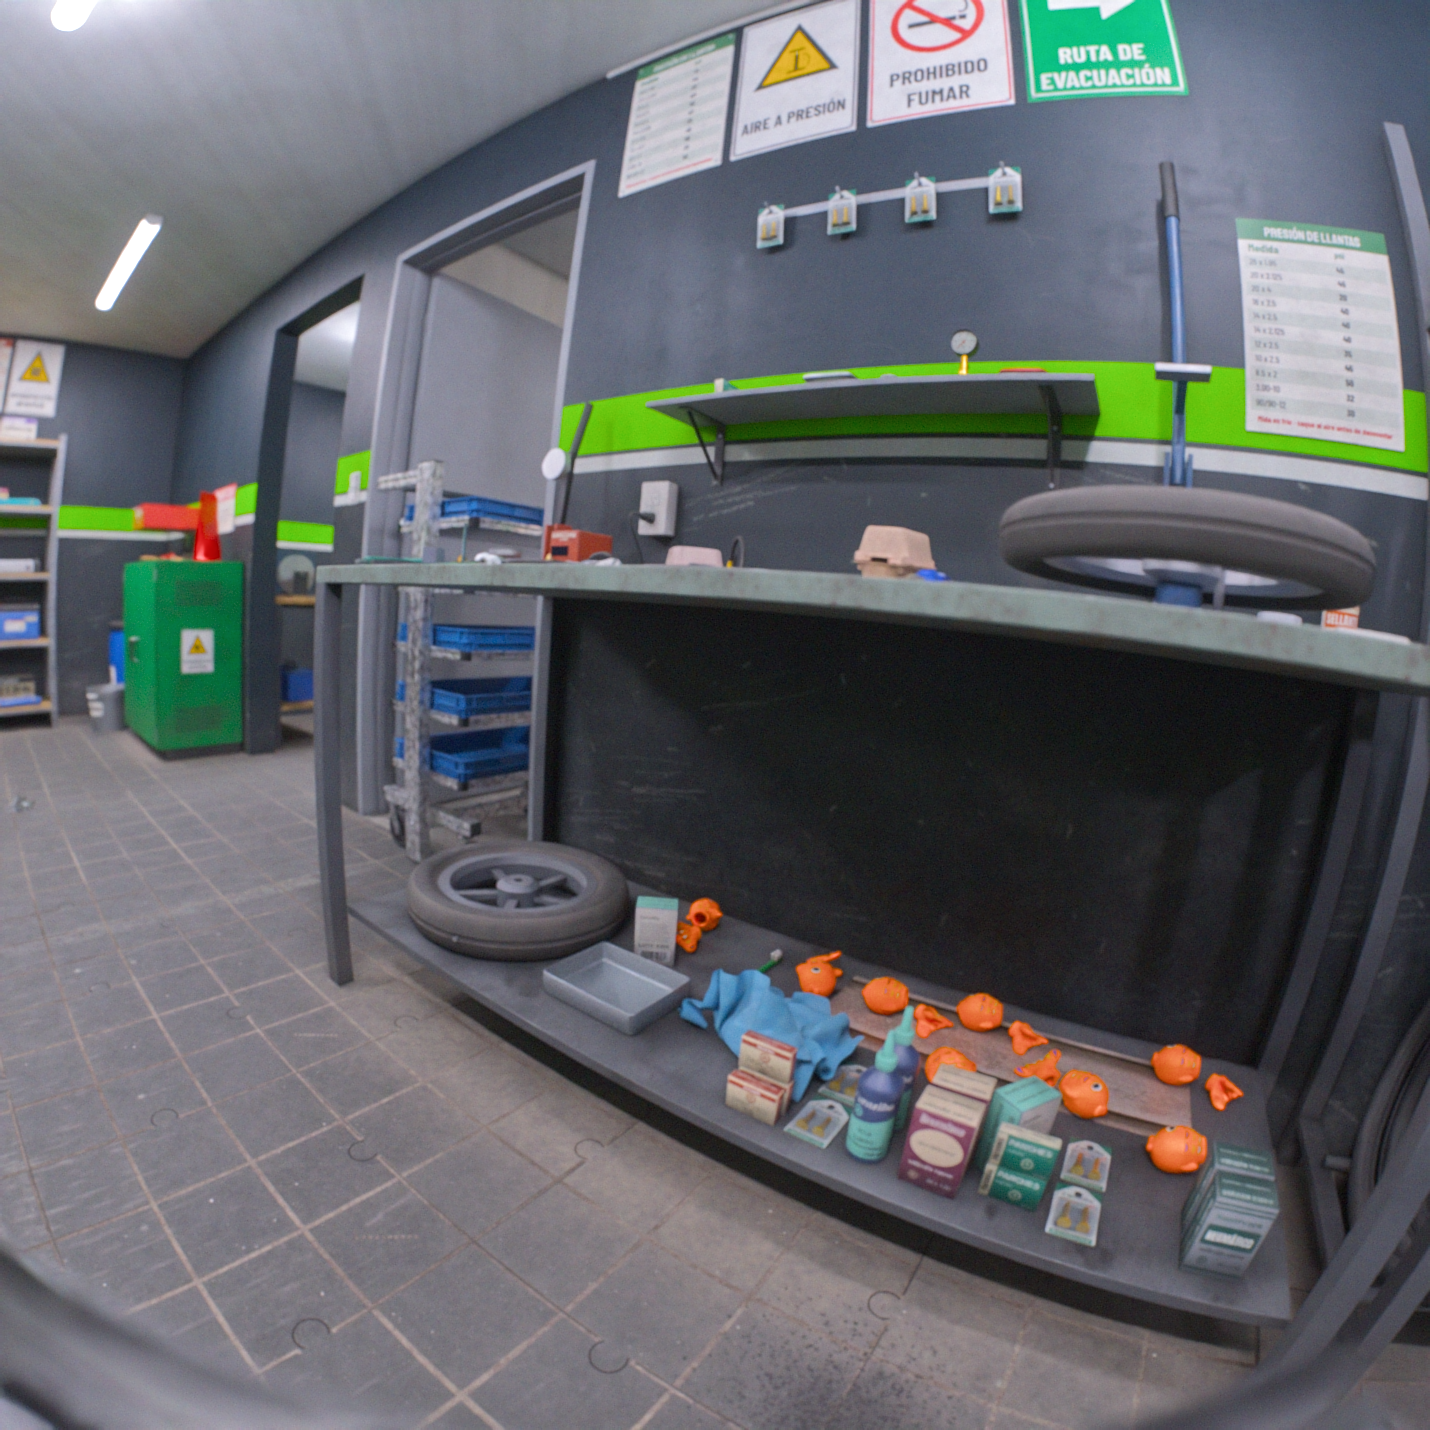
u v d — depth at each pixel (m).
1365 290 0.740
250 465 2.891
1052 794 1.153
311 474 4.637
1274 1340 0.553
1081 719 1.115
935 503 1.218
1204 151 0.840
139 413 3.448
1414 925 0.808
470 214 1.871
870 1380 0.608
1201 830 1.014
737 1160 0.990
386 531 2.310
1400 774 0.808
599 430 1.634
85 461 3.221
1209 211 0.865
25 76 0.844
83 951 1.191
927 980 1.264
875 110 1.157
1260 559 0.475
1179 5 0.768
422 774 1.986
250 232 2.225
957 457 1.185
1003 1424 0.531
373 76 1.421
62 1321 0.092
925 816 1.286
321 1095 0.986
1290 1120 0.910
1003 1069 0.975
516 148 1.742
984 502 1.168
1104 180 0.953
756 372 1.388
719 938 1.390
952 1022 1.114
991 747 1.207
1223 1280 0.529
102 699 3.105
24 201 1.453
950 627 1.017
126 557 3.601
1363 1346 0.392
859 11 1.128
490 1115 1.025
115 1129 0.763
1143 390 0.991
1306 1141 0.813
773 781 1.459
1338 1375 0.097
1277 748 0.936
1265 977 0.958
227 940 1.402
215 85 1.271
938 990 1.226
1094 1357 0.604
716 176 1.384
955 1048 0.939
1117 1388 0.551
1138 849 1.075
